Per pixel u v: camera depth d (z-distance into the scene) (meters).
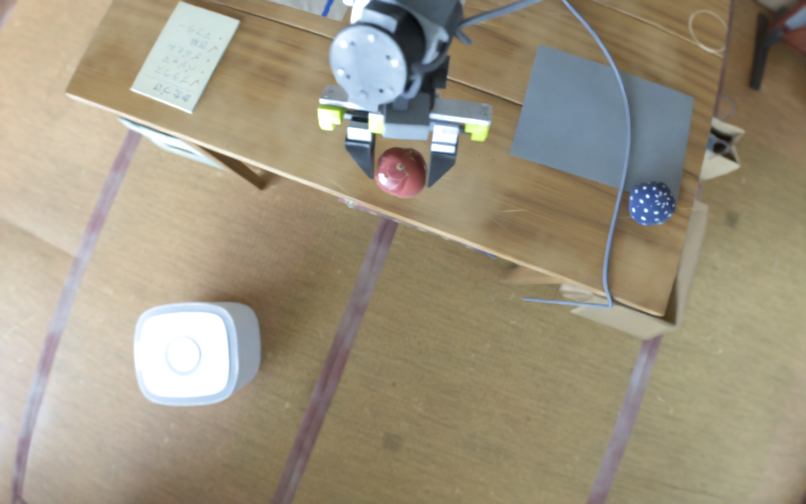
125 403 1.167
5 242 1.221
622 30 0.559
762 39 1.270
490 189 0.531
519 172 0.533
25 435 1.149
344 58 0.275
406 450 1.159
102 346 1.186
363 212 1.237
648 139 0.540
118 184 1.243
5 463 1.135
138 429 1.159
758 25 1.308
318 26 0.557
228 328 0.992
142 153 1.256
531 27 0.558
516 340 1.197
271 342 1.192
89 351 1.184
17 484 1.128
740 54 1.309
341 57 0.275
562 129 0.540
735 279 1.218
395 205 0.528
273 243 1.226
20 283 1.206
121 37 0.555
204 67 0.545
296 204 1.240
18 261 1.214
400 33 0.264
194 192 1.243
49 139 1.262
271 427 1.164
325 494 1.142
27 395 1.165
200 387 0.971
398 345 1.194
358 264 1.219
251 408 1.170
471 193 0.530
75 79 0.548
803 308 1.208
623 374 1.185
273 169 0.534
